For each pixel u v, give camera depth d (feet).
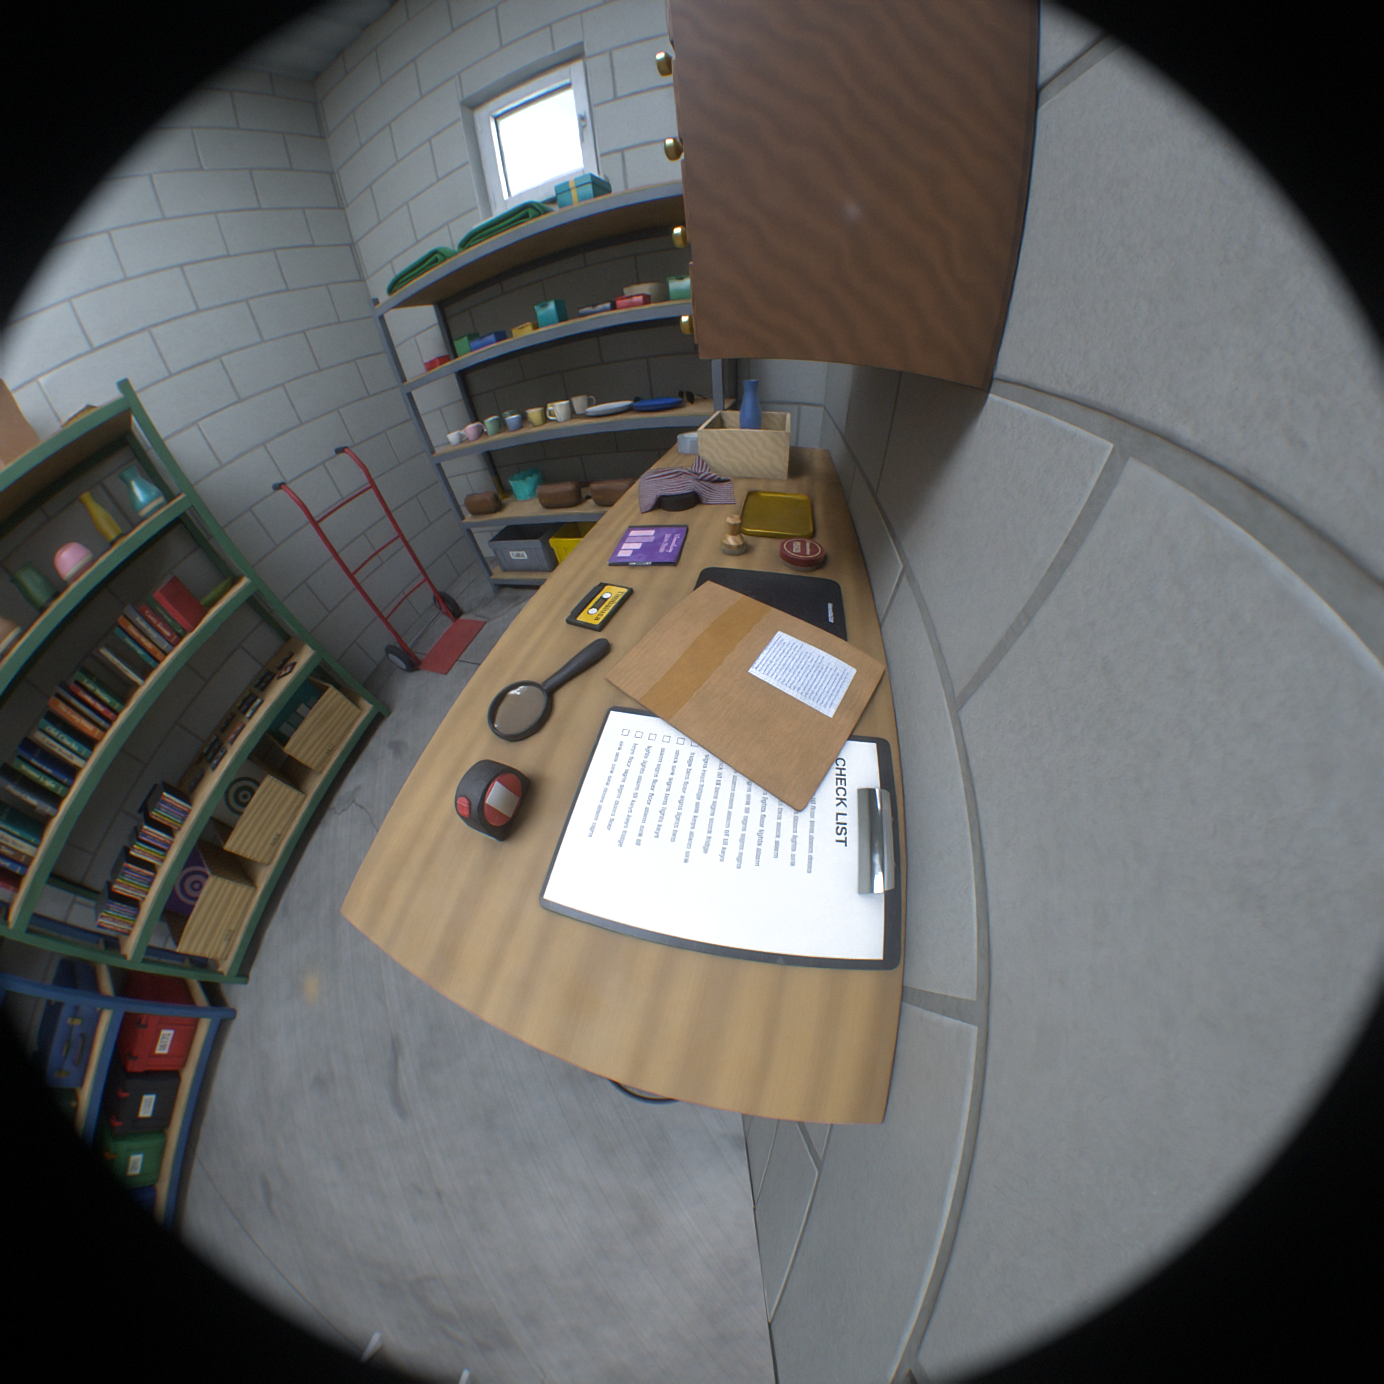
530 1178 1.149
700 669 1.336
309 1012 1.784
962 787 0.696
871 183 0.303
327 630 4.378
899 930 0.722
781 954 0.732
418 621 6.300
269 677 3.060
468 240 1.993
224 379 1.648
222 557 2.465
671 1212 1.009
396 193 1.671
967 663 0.761
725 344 0.691
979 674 0.704
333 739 3.752
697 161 0.334
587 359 4.029
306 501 3.527
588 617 1.624
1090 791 0.326
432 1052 1.849
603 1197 1.091
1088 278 0.188
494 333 3.073
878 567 1.609
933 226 0.334
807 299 0.558
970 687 0.738
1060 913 0.308
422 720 4.570
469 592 6.757
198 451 1.724
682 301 2.452
